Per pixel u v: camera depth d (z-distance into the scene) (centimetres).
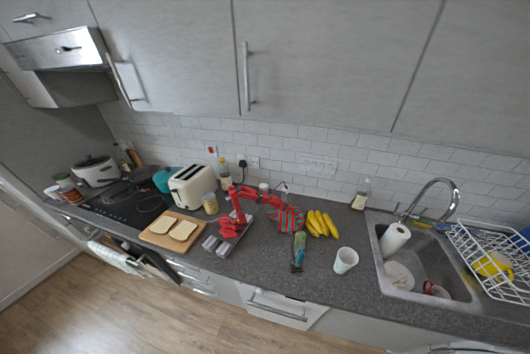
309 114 44.6
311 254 68.7
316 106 42.8
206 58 42.0
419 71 32.1
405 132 40.2
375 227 85.2
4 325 96.5
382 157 75.9
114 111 103.2
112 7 39.2
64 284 123.1
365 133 71.7
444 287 64.4
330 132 76.0
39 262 120.8
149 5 37.1
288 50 36.6
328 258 67.1
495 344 42.7
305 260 66.3
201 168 93.7
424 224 80.7
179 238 68.4
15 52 52.9
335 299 53.6
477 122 34.1
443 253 69.7
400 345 77.6
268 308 66.7
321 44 34.2
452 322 46.5
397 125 39.9
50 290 118.1
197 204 86.3
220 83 45.4
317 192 99.4
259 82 42.7
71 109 92.2
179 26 38.6
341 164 84.3
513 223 75.5
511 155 59.0
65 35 43.8
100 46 45.0
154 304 118.3
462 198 75.9
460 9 25.1
